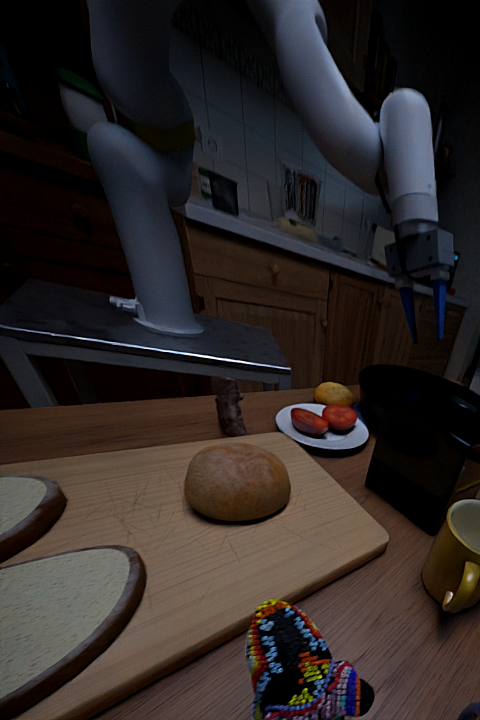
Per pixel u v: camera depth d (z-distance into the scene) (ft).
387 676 0.789
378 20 4.405
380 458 1.229
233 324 2.726
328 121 1.244
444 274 1.590
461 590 0.782
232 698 0.648
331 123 1.244
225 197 3.475
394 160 1.365
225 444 0.891
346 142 1.275
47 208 2.730
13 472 0.775
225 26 3.768
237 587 0.756
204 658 0.683
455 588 0.932
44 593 0.573
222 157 4.345
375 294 5.614
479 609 1.059
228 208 3.699
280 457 1.187
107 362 1.880
